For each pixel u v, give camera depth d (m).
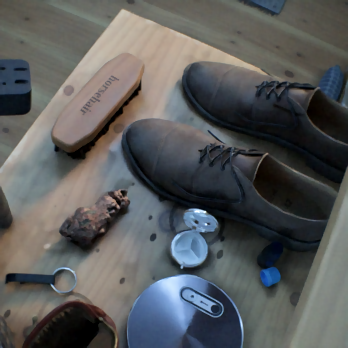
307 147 0.651
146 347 0.538
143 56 0.731
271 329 0.580
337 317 0.191
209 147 0.602
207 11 1.787
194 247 0.611
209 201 0.608
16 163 0.641
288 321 0.586
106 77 0.655
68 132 0.615
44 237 0.603
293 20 1.811
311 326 0.189
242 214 0.606
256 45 1.738
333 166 0.648
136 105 0.693
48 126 0.667
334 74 1.616
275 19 1.803
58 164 0.645
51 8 1.732
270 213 0.577
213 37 1.735
